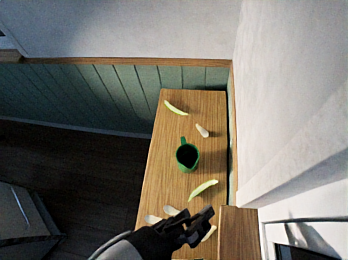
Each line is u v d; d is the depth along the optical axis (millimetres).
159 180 743
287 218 332
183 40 823
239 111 648
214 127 848
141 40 854
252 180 399
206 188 699
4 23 866
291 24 263
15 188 1210
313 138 186
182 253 588
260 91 415
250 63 519
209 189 702
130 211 1372
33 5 765
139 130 1597
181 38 817
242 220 488
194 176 737
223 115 876
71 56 997
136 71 1020
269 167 307
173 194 706
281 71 300
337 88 162
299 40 239
